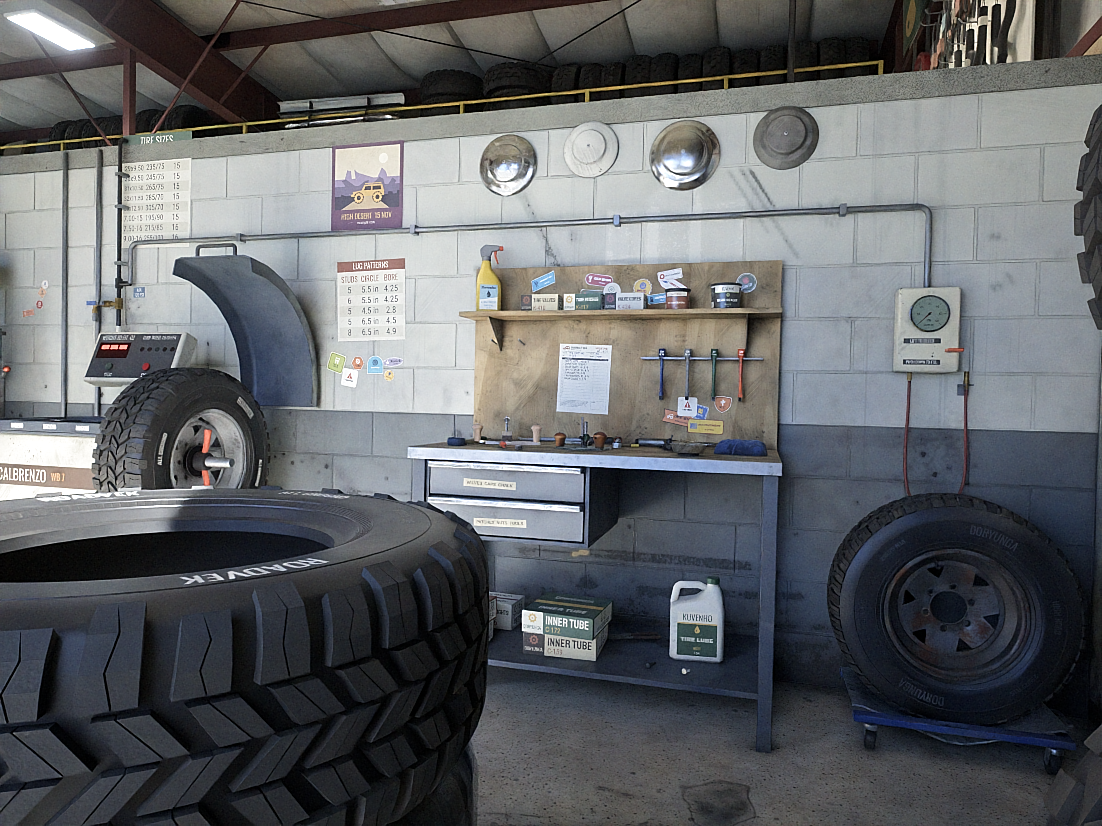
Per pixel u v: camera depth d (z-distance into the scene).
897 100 2.670
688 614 2.499
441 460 2.518
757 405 2.781
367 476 3.290
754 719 2.472
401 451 3.239
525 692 2.656
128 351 3.170
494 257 3.106
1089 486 2.518
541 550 3.072
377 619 0.597
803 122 2.724
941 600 2.652
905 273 2.669
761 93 2.794
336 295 3.324
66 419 2.938
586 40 7.770
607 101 2.959
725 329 2.809
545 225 3.003
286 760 0.524
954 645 2.357
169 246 3.568
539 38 7.812
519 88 7.817
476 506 2.499
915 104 2.651
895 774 2.124
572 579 3.033
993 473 2.598
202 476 2.921
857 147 2.710
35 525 0.880
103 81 9.200
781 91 2.774
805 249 2.762
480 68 8.585
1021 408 2.572
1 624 0.473
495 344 3.069
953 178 2.621
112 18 6.931
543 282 3.007
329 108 8.240
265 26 7.973
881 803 1.968
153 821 0.476
